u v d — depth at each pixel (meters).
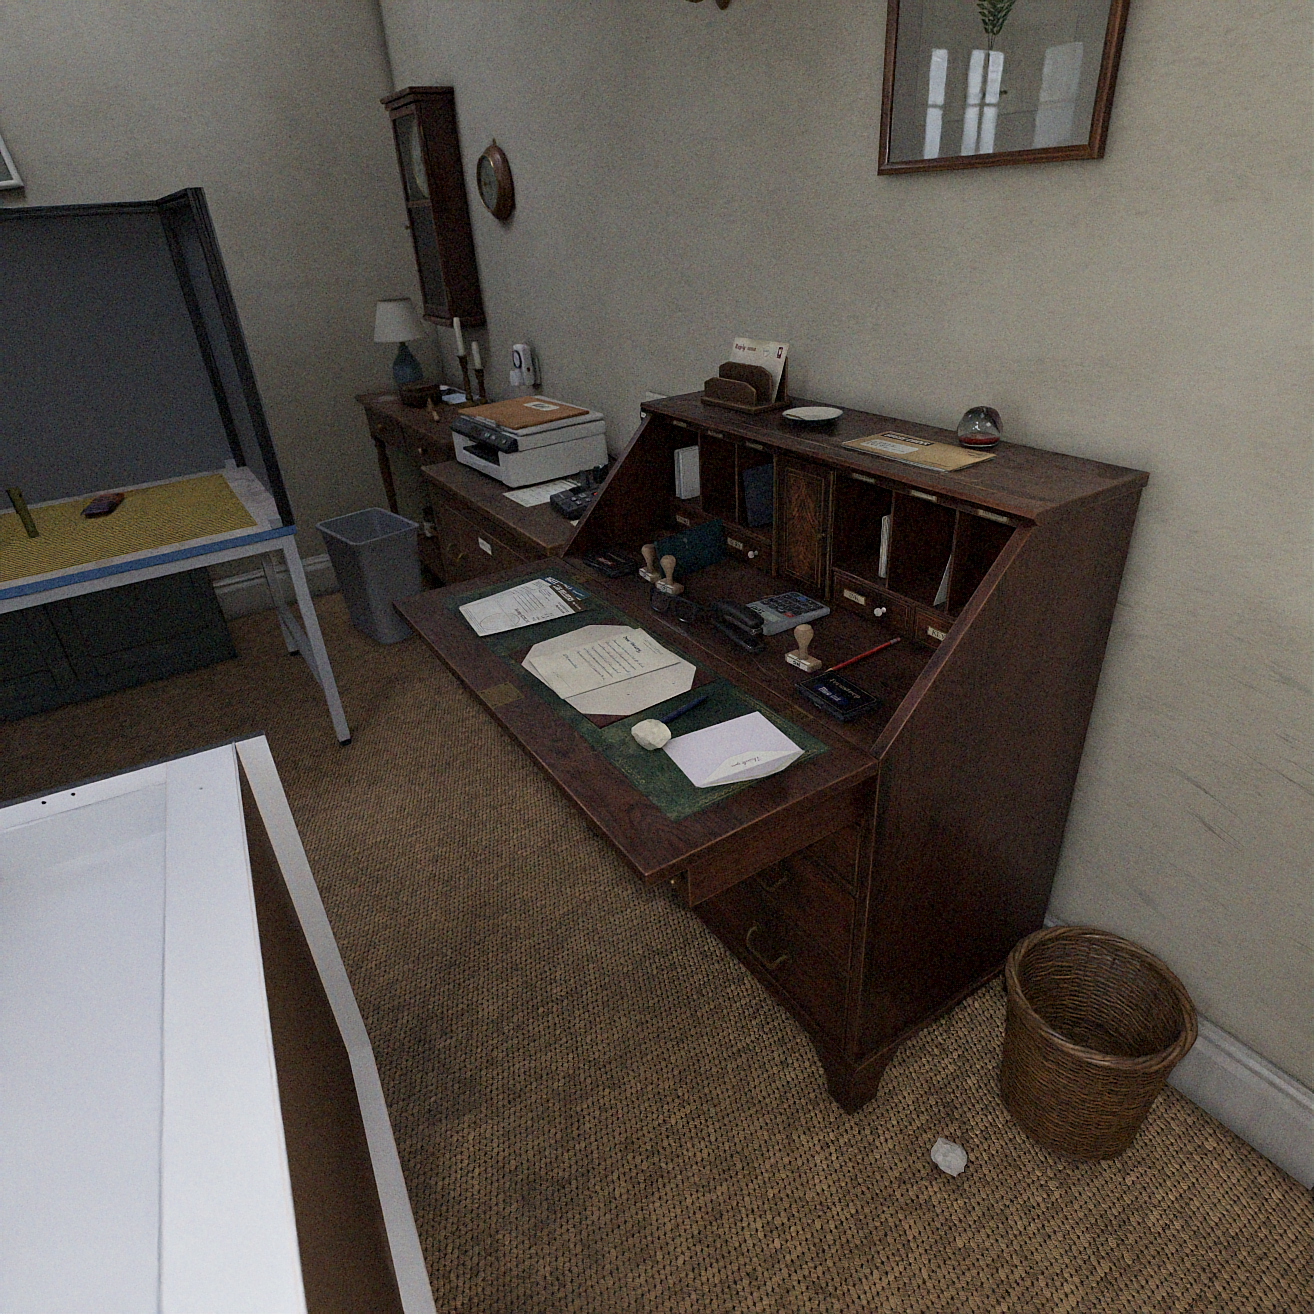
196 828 0.975
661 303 2.105
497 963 1.821
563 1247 1.317
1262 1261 1.244
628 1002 1.712
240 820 0.983
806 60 1.503
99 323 2.515
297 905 1.279
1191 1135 1.412
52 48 2.599
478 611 1.596
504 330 2.951
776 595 1.586
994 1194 1.348
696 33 1.714
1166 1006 1.361
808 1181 1.383
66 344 2.493
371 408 3.253
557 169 2.327
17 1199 0.702
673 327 2.094
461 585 1.720
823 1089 1.522
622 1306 1.242
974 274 1.353
